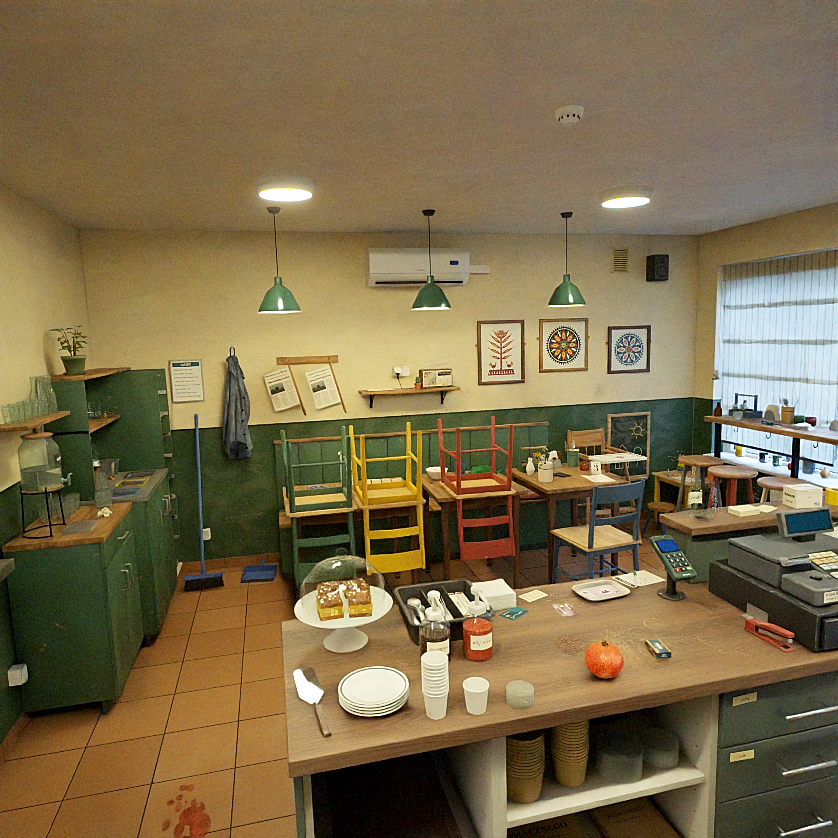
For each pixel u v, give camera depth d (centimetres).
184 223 421.4
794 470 430.9
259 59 178.0
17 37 161.0
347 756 130.1
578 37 170.7
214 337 462.0
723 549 209.5
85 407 338.2
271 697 308.5
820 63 192.8
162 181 309.6
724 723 156.0
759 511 215.3
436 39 169.2
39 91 195.5
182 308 454.0
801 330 455.7
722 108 230.2
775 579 177.6
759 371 497.8
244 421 460.6
